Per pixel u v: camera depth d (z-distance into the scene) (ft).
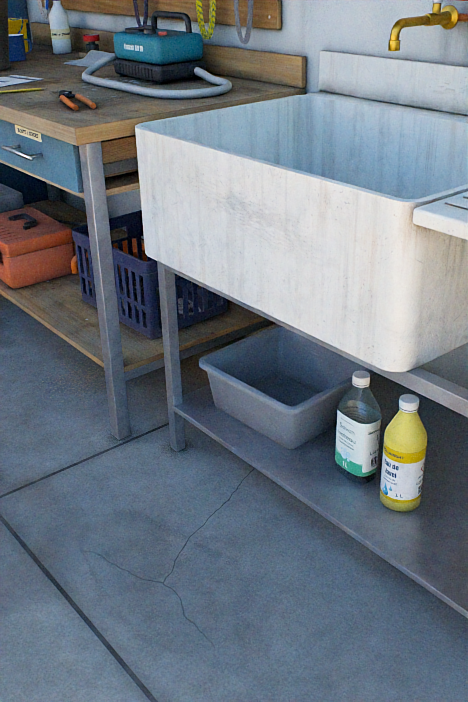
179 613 5.252
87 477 6.613
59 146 6.127
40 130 6.080
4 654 4.987
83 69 8.211
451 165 5.645
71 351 8.658
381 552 5.048
